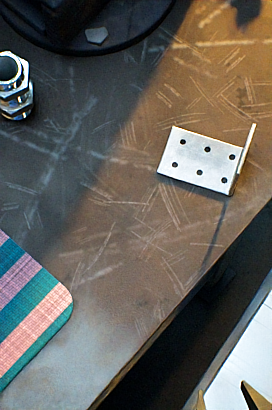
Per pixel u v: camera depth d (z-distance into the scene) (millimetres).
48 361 698
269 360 736
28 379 695
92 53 755
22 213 727
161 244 721
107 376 695
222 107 749
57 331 702
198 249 720
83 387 693
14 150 740
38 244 720
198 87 754
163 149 740
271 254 1618
